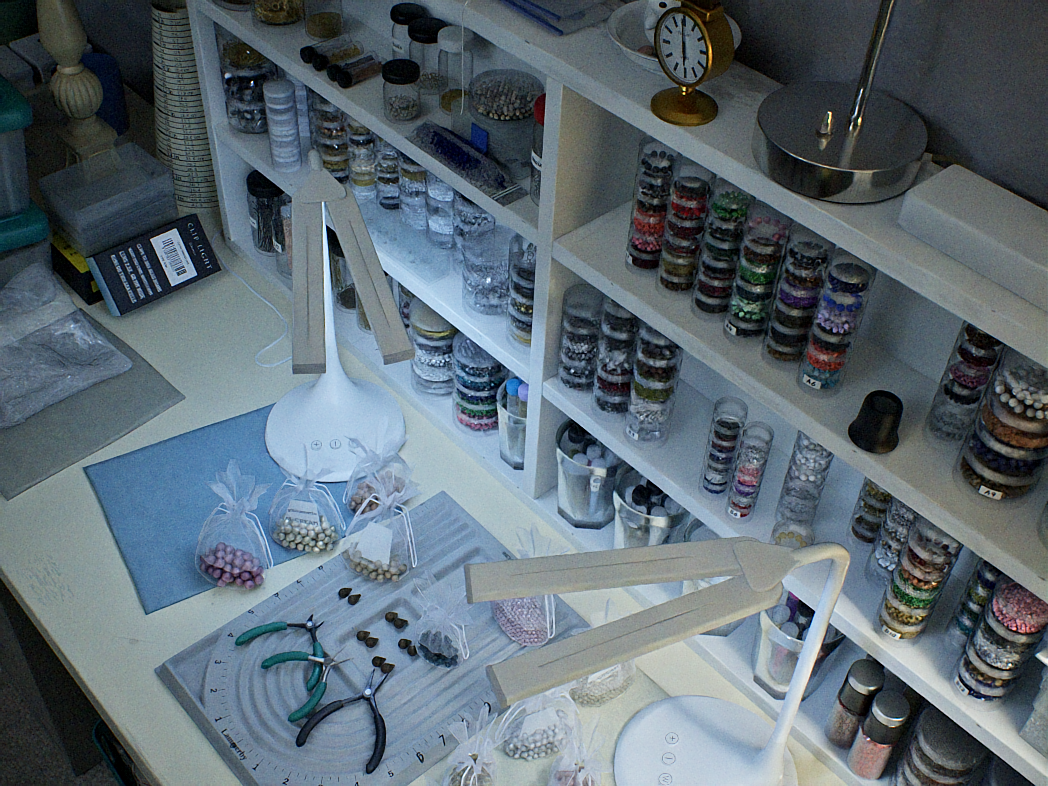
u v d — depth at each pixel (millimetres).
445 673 1106
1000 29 766
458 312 1201
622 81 887
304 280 1042
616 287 982
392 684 1091
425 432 1339
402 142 1130
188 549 1206
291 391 1361
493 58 1140
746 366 915
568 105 936
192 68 1500
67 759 1789
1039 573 783
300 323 1016
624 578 803
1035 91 767
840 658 1125
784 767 1014
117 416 1334
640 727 1074
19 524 1224
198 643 1115
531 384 1149
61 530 1221
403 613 1159
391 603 1157
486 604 1170
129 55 1846
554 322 1091
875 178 770
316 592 1161
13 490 1252
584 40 930
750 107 868
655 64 872
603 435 1096
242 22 1271
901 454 855
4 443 1299
